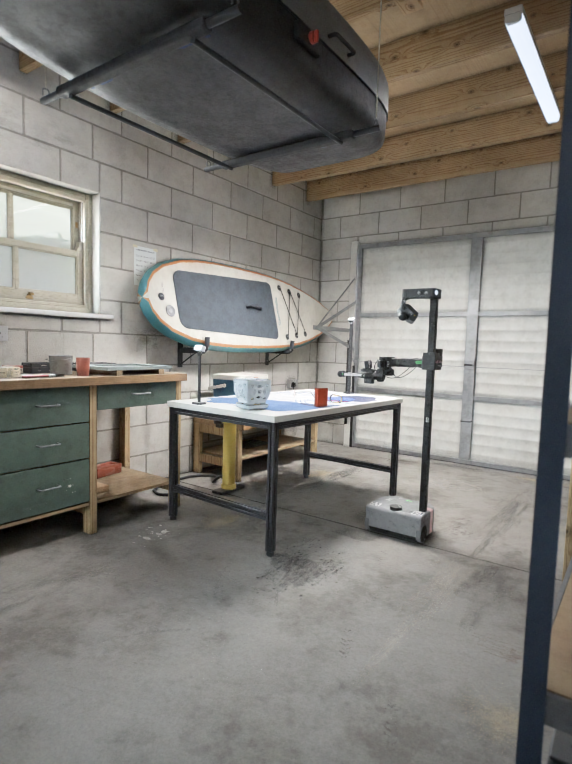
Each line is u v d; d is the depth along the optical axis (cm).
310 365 563.8
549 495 76.1
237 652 178.3
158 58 159.6
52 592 216.5
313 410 279.1
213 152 419.4
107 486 300.4
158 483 321.0
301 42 164.9
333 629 194.6
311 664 172.8
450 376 486.7
